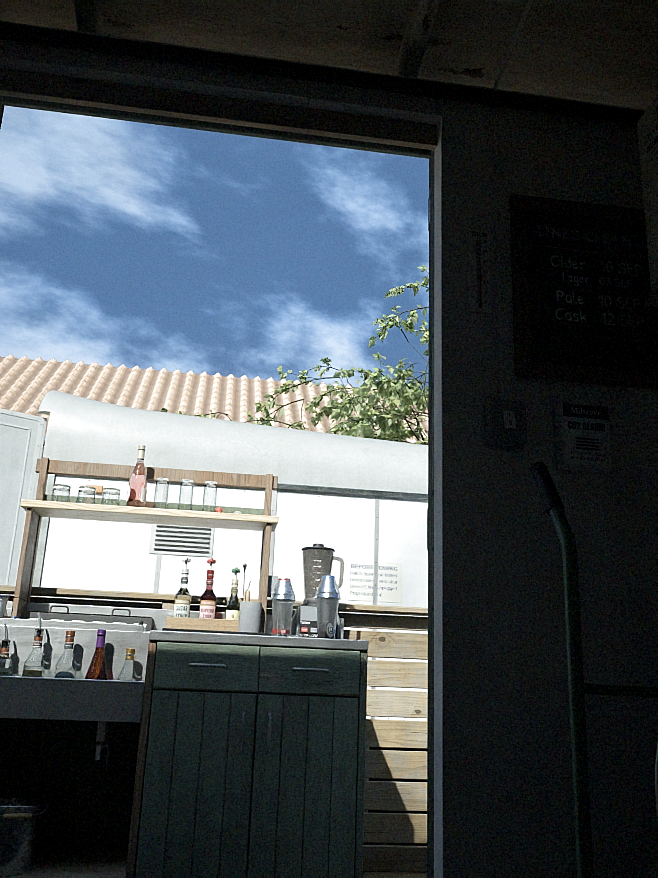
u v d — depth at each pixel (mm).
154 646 3005
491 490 1711
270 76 1925
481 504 1699
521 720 1585
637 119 1997
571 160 1982
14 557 4201
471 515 1689
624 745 1600
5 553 4180
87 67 1859
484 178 1930
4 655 2953
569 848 1531
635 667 1648
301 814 2906
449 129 1956
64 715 2886
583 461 1718
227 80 1904
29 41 1824
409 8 1917
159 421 4533
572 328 1837
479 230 1888
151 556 4268
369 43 2004
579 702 1357
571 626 1395
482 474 1718
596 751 1589
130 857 2799
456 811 1521
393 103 1954
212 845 2837
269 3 1911
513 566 1671
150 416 4561
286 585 3405
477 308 1817
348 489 4506
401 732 3705
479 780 1542
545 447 1757
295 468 4504
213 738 2935
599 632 1658
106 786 3382
